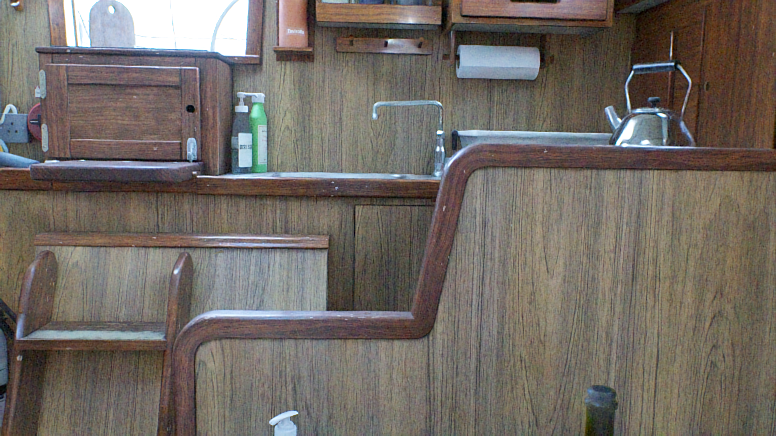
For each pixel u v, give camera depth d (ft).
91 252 5.198
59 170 4.832
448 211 3.243
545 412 3.409
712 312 3.389
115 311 5.097
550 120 6.704
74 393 4.933
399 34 6.529
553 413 3.411
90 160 5.723
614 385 3.410
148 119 5.702
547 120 6.702
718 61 5.165
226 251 5.257
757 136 4.656
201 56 5.693
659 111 4.240
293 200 5.492
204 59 5.703
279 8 6.235
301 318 3.275
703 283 3.368
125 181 4.870
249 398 3.322
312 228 5.528
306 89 6.548
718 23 5.173
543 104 6.681
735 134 4.923
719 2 5.163
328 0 6.176
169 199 5.441
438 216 3.247
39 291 4.827
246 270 5.229
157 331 4.795
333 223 5.531
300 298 5.197
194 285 5.178
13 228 5.406
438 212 3.247
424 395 3.366
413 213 5.555
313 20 6.438
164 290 5.156
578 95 6.688
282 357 3.306
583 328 3.365
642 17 6.488
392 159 6.672
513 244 3.295
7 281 5.455
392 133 6.641
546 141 5.703
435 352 3.342
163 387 4.568
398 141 6.653
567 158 3.241
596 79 6.678
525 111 6.681
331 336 3.288
